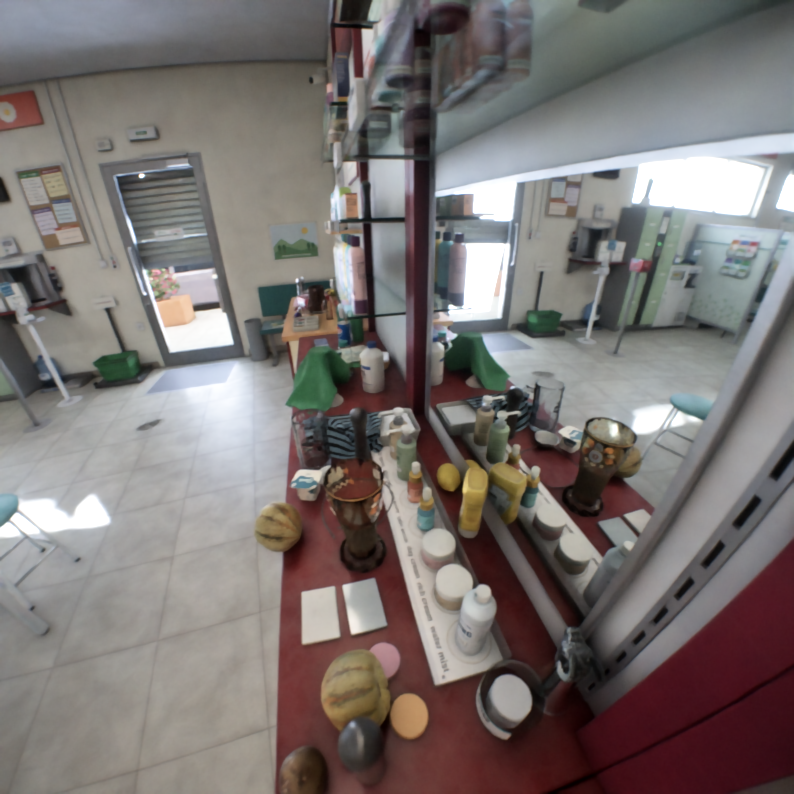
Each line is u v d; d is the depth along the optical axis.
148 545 1.655
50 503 1.909
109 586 1.438
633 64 0.224
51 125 2.481
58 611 1.314
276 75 2.716
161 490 2.025
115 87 2.471
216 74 2.609
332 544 0.642
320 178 3.262
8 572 1.467
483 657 0.445
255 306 3.792
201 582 1.479
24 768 0.838
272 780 0.878
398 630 0.496
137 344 3.685
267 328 3.541
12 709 0.974
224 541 1.689
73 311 3.328
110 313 3.441
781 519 0.181
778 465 0.184
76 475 2.153
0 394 3.169
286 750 0.363
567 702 0.379
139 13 1.758
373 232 1.478
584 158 0.297
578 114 0.290
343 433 0.893
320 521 0.694
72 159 2.658
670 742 0.231
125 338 3.617
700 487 0.236
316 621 0.503
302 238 3.524
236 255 3.467
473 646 0.430
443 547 0.563
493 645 0.458
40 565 1.516
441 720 0.390
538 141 0.355
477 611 0.391
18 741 0.896
